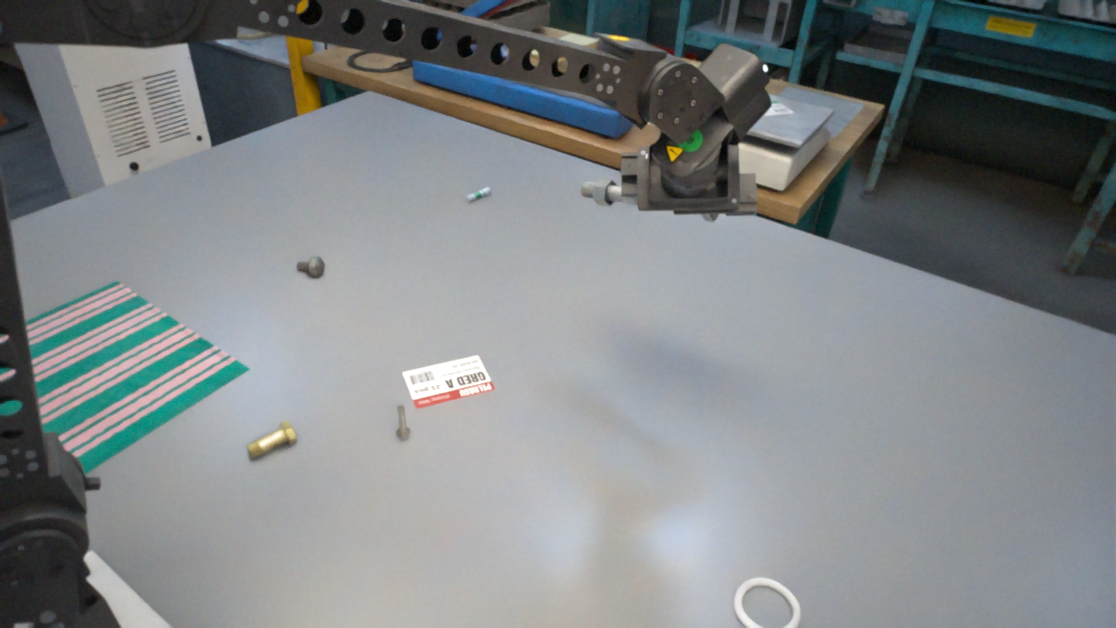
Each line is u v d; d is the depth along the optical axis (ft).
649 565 2.297
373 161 4.612
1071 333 3.415
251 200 4.131
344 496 2.466
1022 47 10.787
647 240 3.950
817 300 3.550
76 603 1.719
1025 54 10.807
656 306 3.451
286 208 4.071
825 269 3.787
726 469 2.638
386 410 2.810
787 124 4.421
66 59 5.740
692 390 2.978
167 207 4.027
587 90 1.853
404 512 2.423
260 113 7.206
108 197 4.094
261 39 7.118
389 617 2.115
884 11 9.464
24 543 1.560
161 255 3.629
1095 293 8.839
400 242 3.825
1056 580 2.303
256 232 3.847
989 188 11.167
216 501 2.423
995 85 9.178
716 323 3.361
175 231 3.822
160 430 2.671
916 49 9.360
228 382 2.894
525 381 2.980
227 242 3.754
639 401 2.912
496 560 2.289
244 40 7.072
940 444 2.783
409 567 2.254
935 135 12.053
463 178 4.468
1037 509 2.538
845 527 2.446
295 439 2.631
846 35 12.103
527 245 3.854
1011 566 2.341
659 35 13.975
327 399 2.845
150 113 6.462
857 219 10.131
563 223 4.063
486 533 2.370
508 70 1.698
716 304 3.485
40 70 6.114
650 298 3.503
